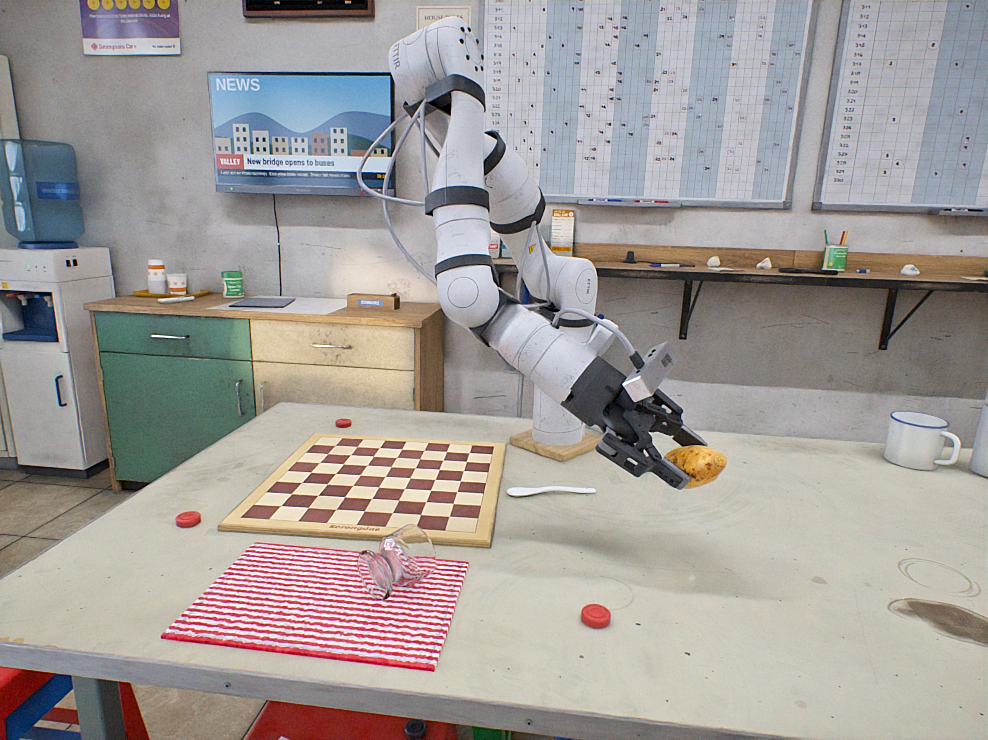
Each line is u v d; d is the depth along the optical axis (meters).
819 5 2.216
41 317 2.654
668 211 2.446
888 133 2.271
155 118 2.613
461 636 0.640
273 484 0.952
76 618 0.650
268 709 0.916
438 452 1.097
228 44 2.504
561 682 0.582
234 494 0.938
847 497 0.991
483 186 0.796
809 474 1.076
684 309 2.521
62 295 2.498
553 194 2.470
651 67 2.317
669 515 0.913
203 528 0.838
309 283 2.702
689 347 2.563
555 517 0.897
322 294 2.707
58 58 2.604
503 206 0.938
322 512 0.869
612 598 0.711
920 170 2.287
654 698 0.566
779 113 2.300
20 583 0.706
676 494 0.983
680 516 0.911
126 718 1.117
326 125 2.402
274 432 1.199
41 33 2.588
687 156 2.374
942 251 2.357
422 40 0.782
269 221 2.658
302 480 0.969
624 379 0.736
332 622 0.649
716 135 2.344
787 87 2.276
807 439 1.249
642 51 2.307
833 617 0.689
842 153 2.305
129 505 0.895
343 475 0.991
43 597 0.683
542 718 0.550
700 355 2.565
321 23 2.440
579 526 0.873
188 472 1.010
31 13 2.573
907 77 2.221
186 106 2.585
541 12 2.319
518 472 1.049
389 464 1.039
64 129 2.674
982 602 0.725
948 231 2.338
